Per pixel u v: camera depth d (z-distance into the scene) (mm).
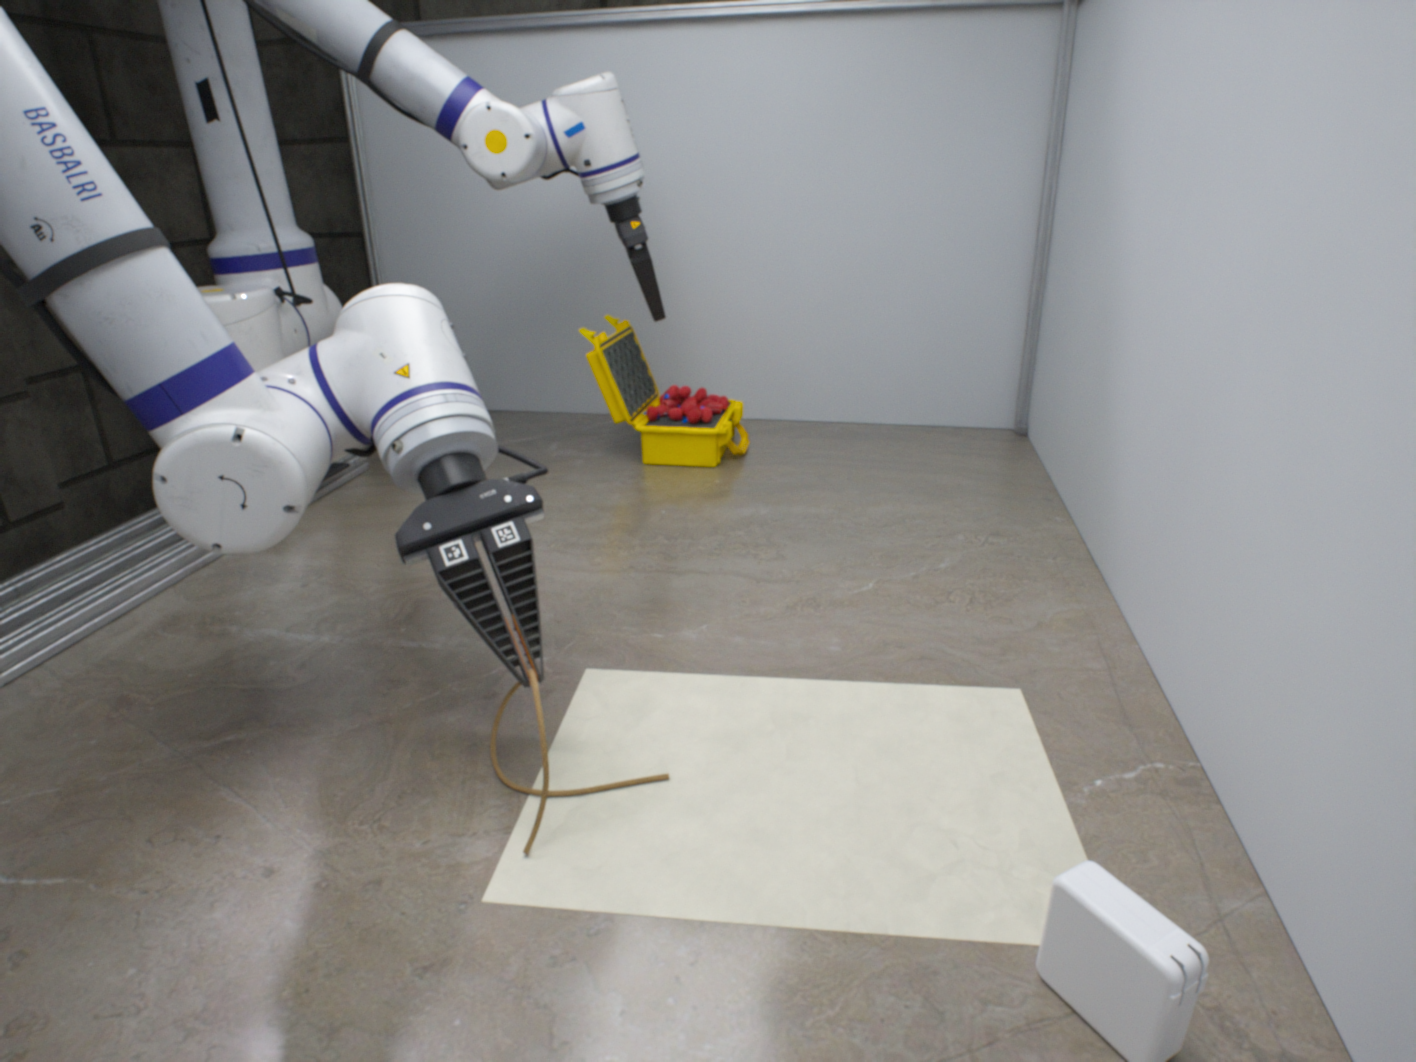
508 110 1090
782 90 1450
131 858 612
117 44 1620
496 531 699
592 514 1230
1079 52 1281
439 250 1678
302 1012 496
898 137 1444
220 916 562
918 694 793
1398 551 447
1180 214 812
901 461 1429
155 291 563
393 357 714
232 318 1133
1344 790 483
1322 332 538
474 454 729
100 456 1663
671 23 1443
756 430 1614
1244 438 647
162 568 1017
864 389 1622
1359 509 487
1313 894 507
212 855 615
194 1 1152
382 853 616
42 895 579
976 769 692
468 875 596
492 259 1664
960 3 1334
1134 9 995
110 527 1697
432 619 945
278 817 652
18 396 1395
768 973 518
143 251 560
